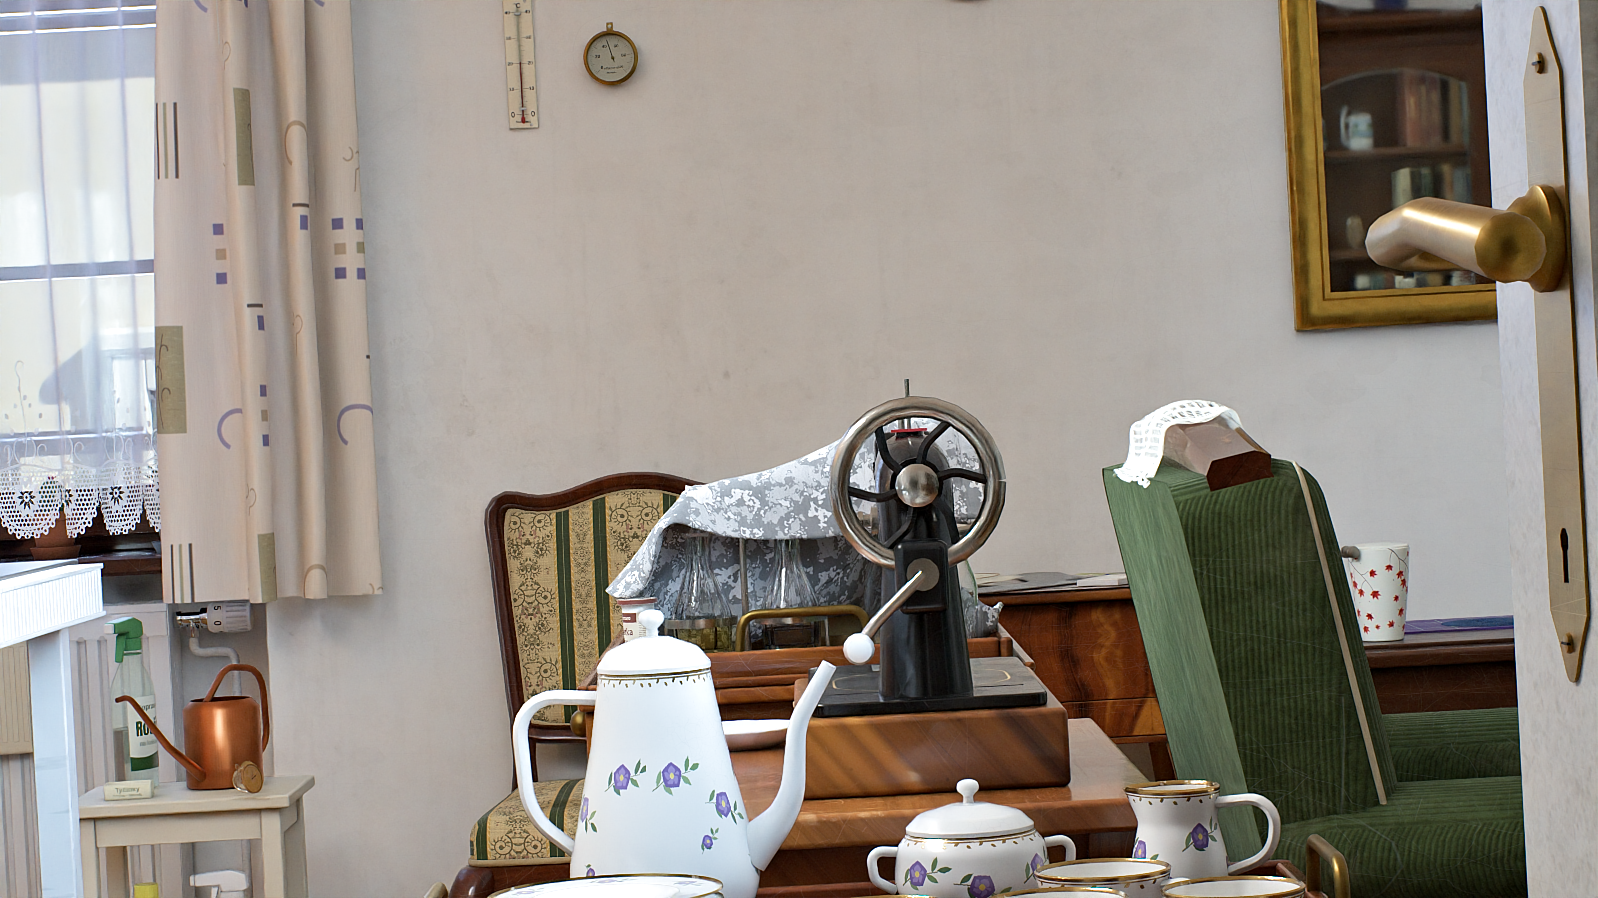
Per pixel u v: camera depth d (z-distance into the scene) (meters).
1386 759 3.174
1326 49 5.346
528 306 5.356
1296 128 5.318
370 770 5.366
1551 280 1.022
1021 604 4.929
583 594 5.267
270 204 5.250
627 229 5.354
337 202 5.230
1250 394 5.362
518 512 5.310
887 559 2.550
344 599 5.361
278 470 5.246
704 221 5.354
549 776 5.367
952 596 2.586
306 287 5.163
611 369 5.358
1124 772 2.604
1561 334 1.024
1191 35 5.352
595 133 5.351
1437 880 3.123
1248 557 3.141
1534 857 1.085
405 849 5.369
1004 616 4.941
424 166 5.352
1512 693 4.869
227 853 5.686
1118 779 2.560
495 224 5.353
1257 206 5.357
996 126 5.353
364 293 5.243
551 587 5.273
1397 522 5.366
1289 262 5.359
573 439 5.359
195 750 4.954
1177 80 5.352
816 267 5.356
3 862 5.557
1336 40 5.345
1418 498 5.365
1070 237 5.356
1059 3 5.350
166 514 5.197
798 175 5.353
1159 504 3.304
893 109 5.352
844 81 5.351
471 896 4.815
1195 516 3.142
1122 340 5.360
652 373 5.358
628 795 2.263
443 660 5.364
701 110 5.351
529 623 5.274
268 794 4.849
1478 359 5.361
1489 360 5.361
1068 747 2.534
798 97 5.351
